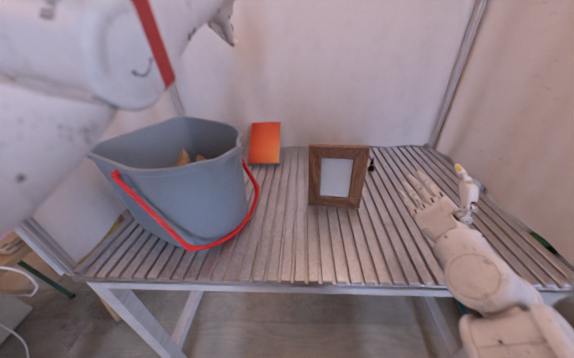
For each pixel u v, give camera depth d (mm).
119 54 160
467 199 363
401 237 597
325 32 822
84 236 572
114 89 163
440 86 913
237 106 995
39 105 125
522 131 632
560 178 532
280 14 805
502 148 703
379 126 1020
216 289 555
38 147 125
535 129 594
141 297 1289
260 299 1257
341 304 1219
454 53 844
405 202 496
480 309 268
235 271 525
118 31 155
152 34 186
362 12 789
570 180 513
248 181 872
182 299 1271
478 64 788
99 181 638
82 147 152
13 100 116
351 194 670
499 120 708
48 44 142
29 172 122
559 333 212
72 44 138
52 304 1271
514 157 654
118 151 586
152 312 1216
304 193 777
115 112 178
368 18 799
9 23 139
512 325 244
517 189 637
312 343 1069
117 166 444
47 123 128
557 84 542
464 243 320
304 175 896
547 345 215
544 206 569
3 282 1400
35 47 143
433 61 869
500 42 706
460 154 876
